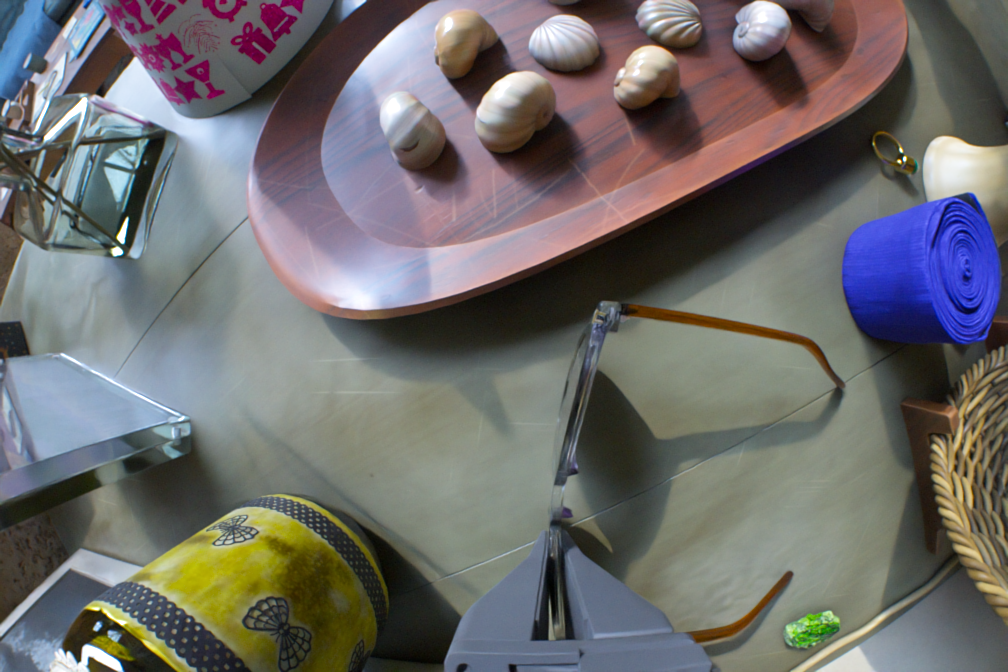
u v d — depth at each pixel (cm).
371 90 12.0
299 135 12.2
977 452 11.8
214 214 14.4
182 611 7.4
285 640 9.4
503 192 13.0
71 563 19.1
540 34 10.6
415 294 13.3
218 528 11.5
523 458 16.5
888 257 10.6
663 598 18.0
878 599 17.7
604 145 12.3
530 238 13.1
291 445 17.1
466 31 9.6
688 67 11.1
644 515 16.9
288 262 13.1
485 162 12.8
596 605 9.3
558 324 15.1
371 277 13.5
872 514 16.3
